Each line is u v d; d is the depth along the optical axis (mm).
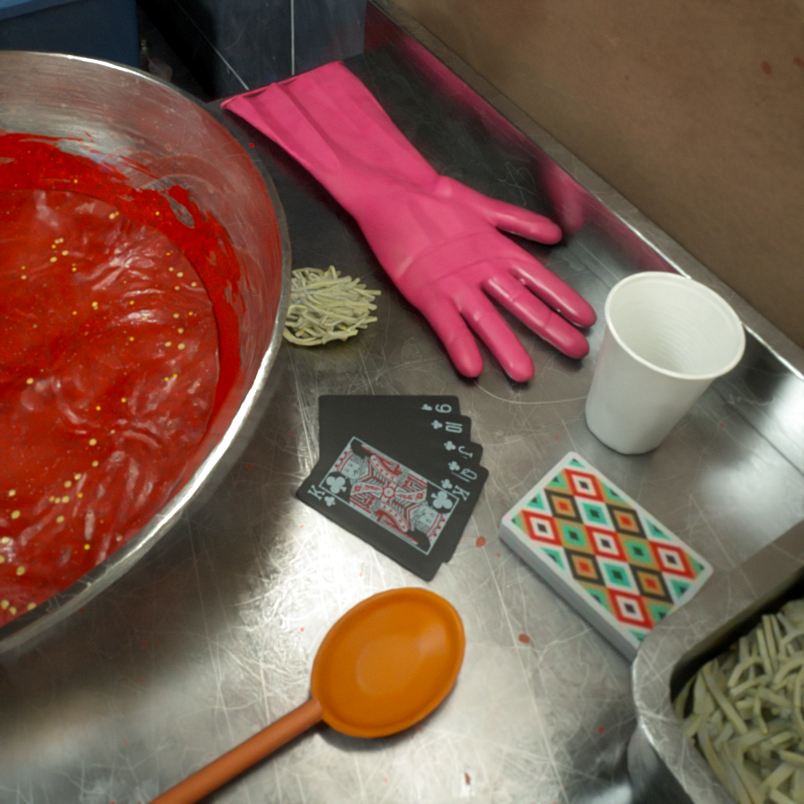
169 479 432
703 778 296
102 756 387
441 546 454
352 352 547
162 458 446
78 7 1111
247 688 407
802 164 458
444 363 541
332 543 457
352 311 545
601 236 572
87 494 432
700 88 502
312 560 451
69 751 389
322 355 546
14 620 302
